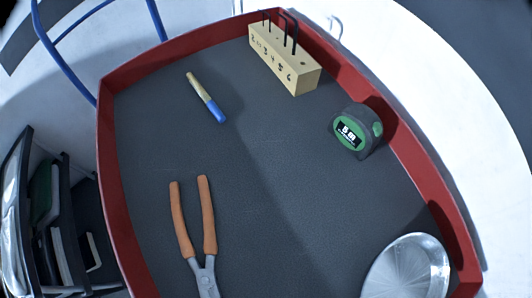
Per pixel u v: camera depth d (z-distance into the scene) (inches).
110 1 11.30
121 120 11.82
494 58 3.74
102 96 10.71
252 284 8.43
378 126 8.95
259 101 12.45
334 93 12.95
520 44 2.03
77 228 30.70
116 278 27.86
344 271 8.71
